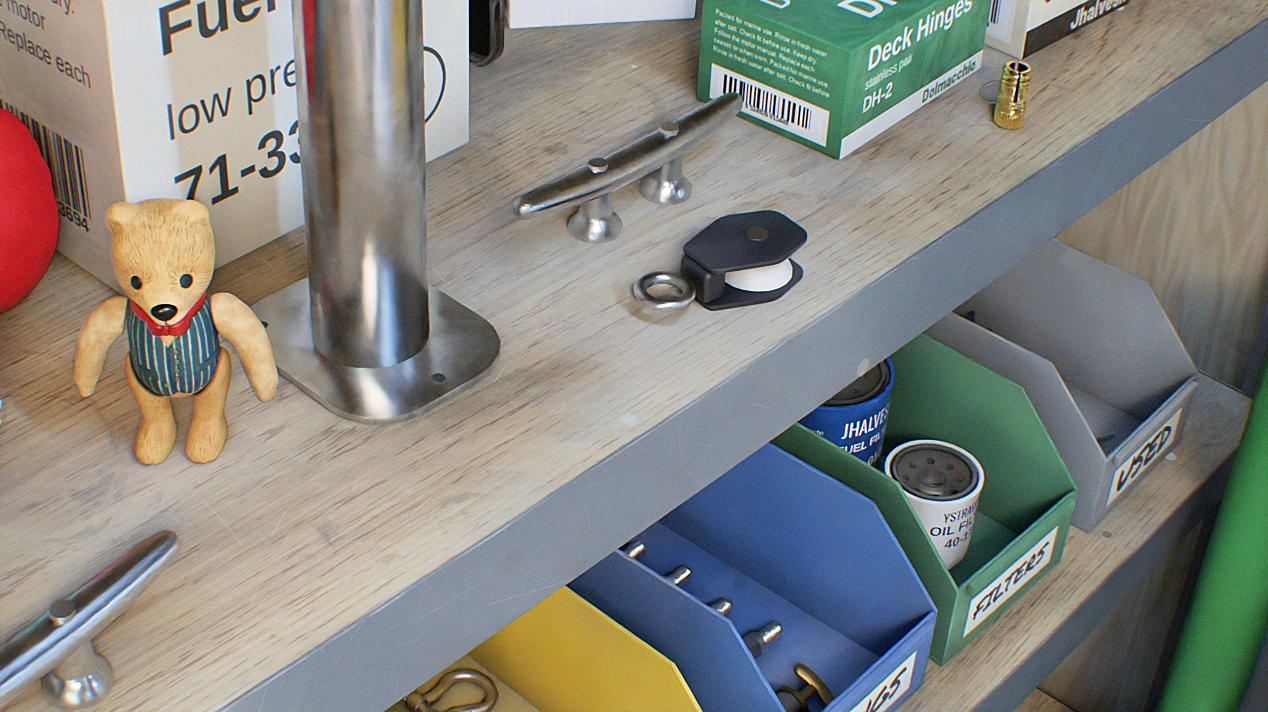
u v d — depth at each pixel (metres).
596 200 0.819
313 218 0.706
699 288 0.782
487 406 0.727
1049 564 1.292
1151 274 1.551
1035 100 0.958
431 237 0.826
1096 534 1.332
